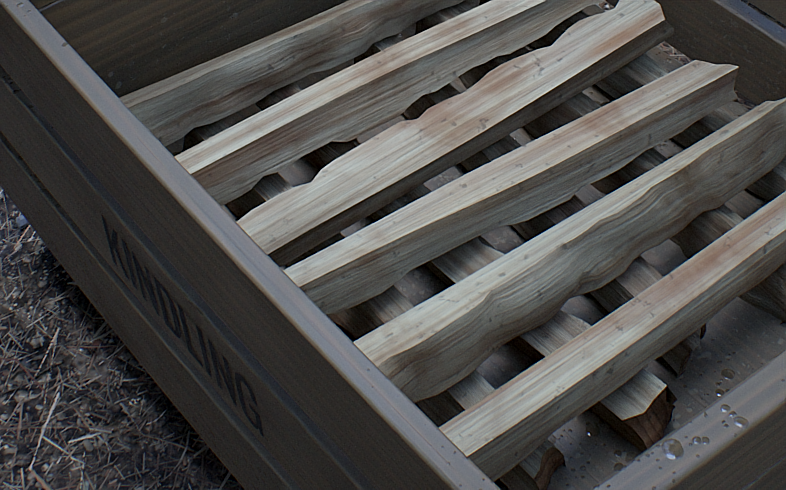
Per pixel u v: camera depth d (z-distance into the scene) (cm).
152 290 56.6
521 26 75.5
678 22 77.6
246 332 49.3
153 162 50.8
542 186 66.2
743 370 62.9
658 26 74.5
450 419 60.6
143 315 60.1
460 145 69.1
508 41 75.0
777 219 63.3
